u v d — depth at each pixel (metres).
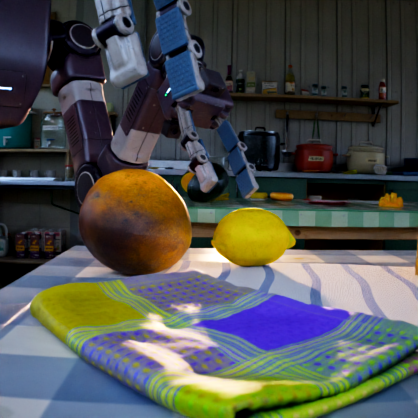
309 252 0.765
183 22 0.397
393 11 4.233
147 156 0.907
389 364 0.265
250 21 4.203
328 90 4.263
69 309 0.343
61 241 4.053
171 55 0.405
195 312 0.367
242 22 4.209
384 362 0.262
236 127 4.263
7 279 3.955
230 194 3.680
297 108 4.266
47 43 0.957
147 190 0.535
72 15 4.166
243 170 0.703
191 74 0.389
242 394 0.202
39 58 0.946
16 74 0.919
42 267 0.591
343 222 1.854
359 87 4.268
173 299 0.397
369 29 4.231
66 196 4.262
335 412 0.234
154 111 0.847
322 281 0.546
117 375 0.257
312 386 0.228
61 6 4.158
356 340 0.303
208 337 0.309
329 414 0.232
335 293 0.489
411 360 0.276
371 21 4.227
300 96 4.012
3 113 0.925
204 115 0.745
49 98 4.206
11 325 0.359
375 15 4.232
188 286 0.428
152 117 0.854
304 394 0.223
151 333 0.317
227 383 0.231
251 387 0.216
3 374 0.267
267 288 0.509
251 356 0.281
